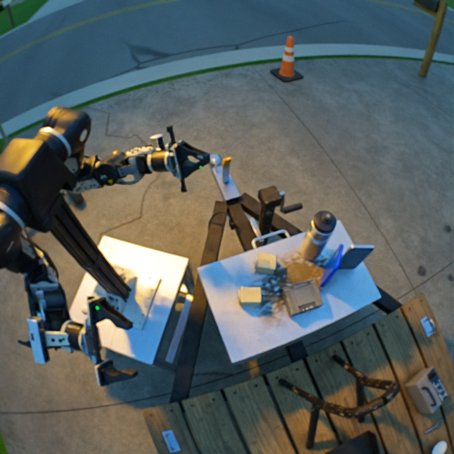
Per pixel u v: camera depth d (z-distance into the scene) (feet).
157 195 6.479
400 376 3.052
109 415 3.961
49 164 1.692
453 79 10.774
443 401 2.488
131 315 3.471
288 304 2.716
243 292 2.764
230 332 2.713
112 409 4.032
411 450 2.413
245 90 8.700
